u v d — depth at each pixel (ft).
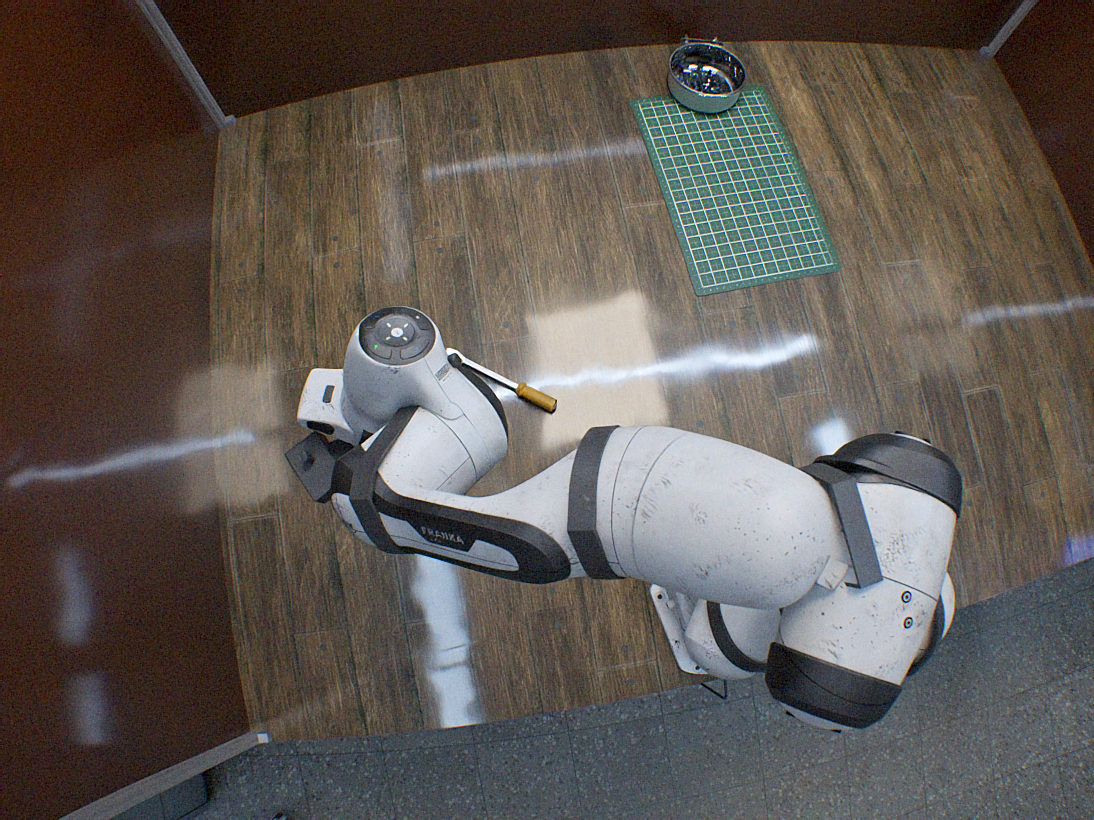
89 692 2.080
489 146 4.240
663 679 3.497
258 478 3.733
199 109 3.937
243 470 3.743
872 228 4.134
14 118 2.037
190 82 3.752
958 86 4.483
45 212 2.235
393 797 5.429
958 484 1.429
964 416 3.842
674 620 3.540
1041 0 3.943
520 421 3.820
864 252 4.091
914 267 4.074
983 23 4.271
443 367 2.020
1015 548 3.644
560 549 1.561
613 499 1.500
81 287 2.508
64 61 2.355
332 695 3.457
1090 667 5.631
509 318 3.961
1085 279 4.098
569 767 5.521
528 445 3.789
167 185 3.448
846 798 5.406
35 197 2.165
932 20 4.252
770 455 3.782
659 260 4.054
